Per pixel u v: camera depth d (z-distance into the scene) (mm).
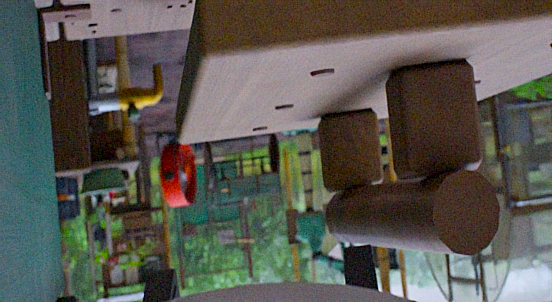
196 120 395
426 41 267
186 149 10714
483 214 297
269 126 477
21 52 322
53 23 522
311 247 10239
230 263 25983
